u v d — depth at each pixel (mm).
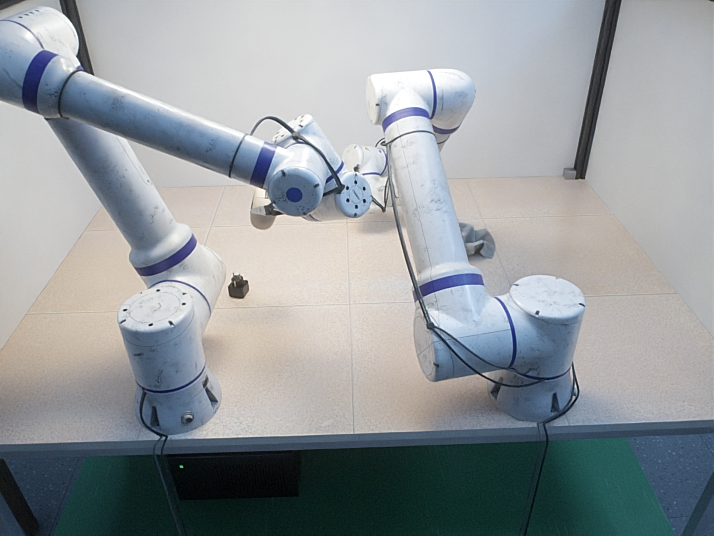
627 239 1992
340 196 1219
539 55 2147
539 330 1224
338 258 1928
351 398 1412
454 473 1958
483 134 2309
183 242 1354
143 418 1330
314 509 1856
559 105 2253
